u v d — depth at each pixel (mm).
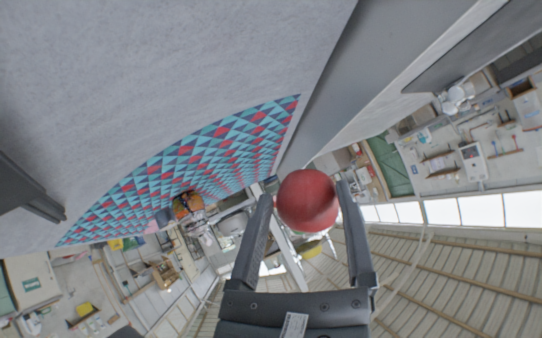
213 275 7324
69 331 776
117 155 132
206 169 330
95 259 1825
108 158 125
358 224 109
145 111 108
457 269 1666
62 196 104
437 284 1890
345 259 5402
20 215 57
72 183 106
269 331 70
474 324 829
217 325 80
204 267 6832
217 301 5861
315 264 6913
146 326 2213
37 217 84
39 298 491
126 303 2052
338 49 119
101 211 206
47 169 64
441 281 1848
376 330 2308
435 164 1845
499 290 725
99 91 57
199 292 5243
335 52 126
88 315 1191
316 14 68
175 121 147
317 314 70
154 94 96
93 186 141
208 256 6985
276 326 72
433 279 2045
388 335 2002
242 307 85
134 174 189
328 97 195
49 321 589
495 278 885
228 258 7795
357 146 3796
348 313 64
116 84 63
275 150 422
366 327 56
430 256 2469
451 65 133
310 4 57
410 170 2614
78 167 98
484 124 791
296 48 108
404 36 53
